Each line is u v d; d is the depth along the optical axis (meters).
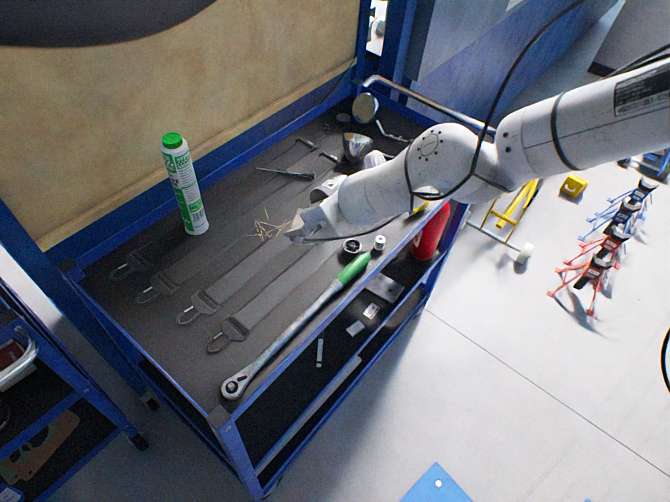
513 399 1.620
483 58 1.820
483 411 1.587
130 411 1.527
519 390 1.642
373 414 1.561
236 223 0.973
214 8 0.870
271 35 1.029
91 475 1.399
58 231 0.861
